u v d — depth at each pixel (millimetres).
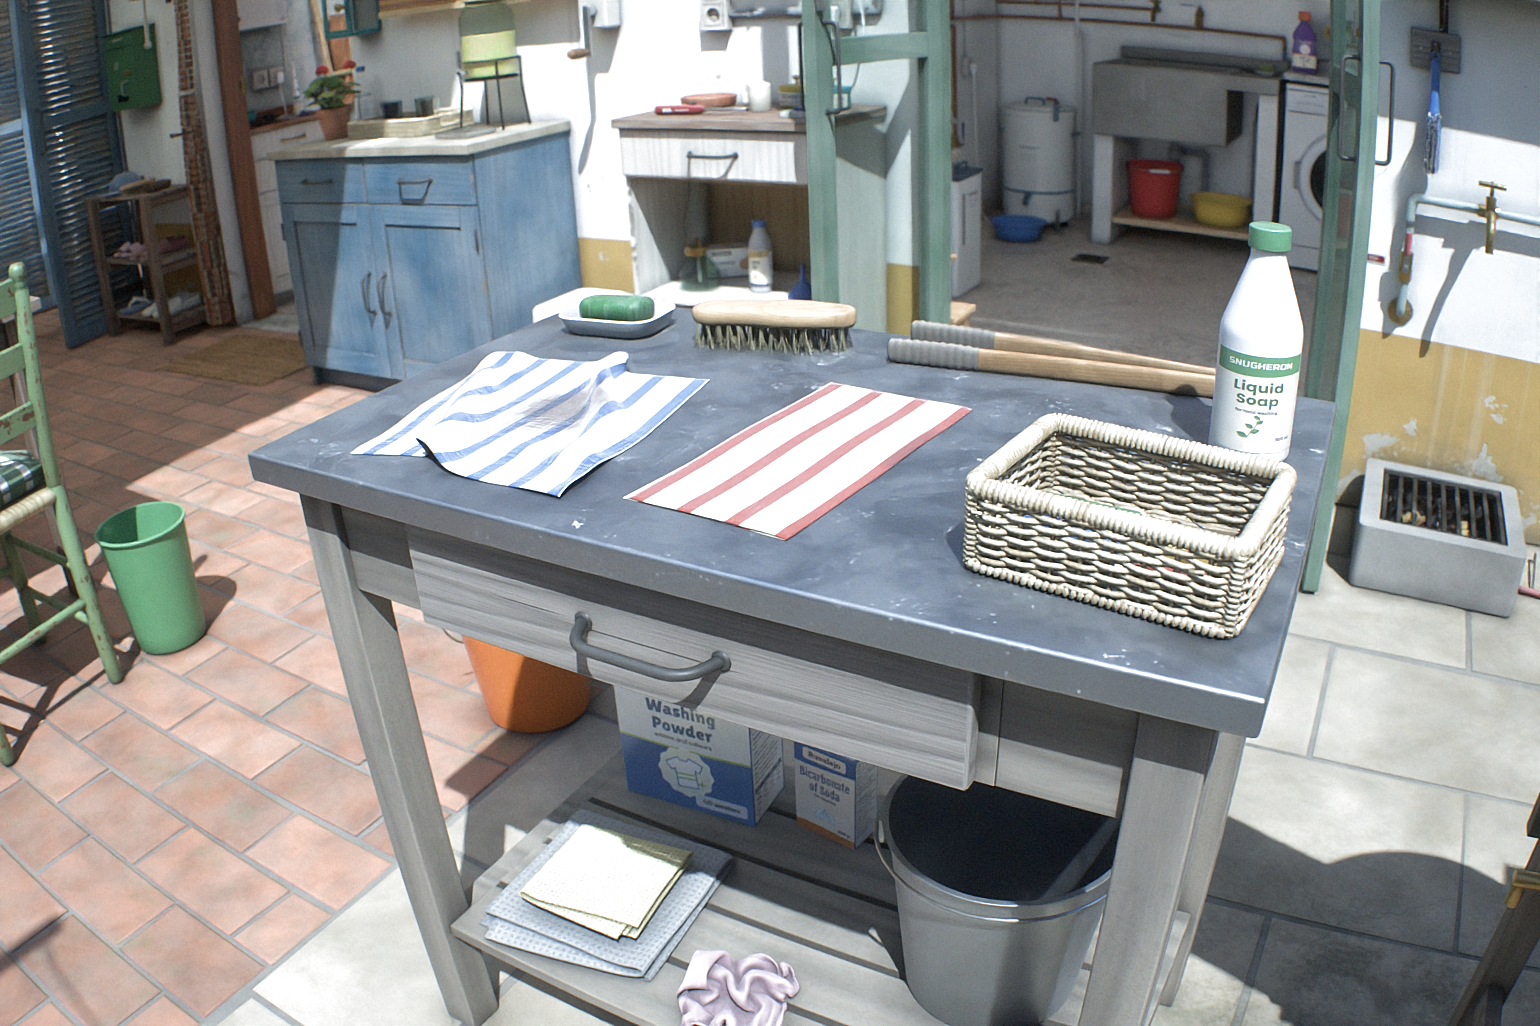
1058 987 1107
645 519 873
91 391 3964
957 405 1054
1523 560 2059
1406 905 1455
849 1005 1181
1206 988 1380
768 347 1233
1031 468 840
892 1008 1173
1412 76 2150
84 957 1452
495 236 3188
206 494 3004
